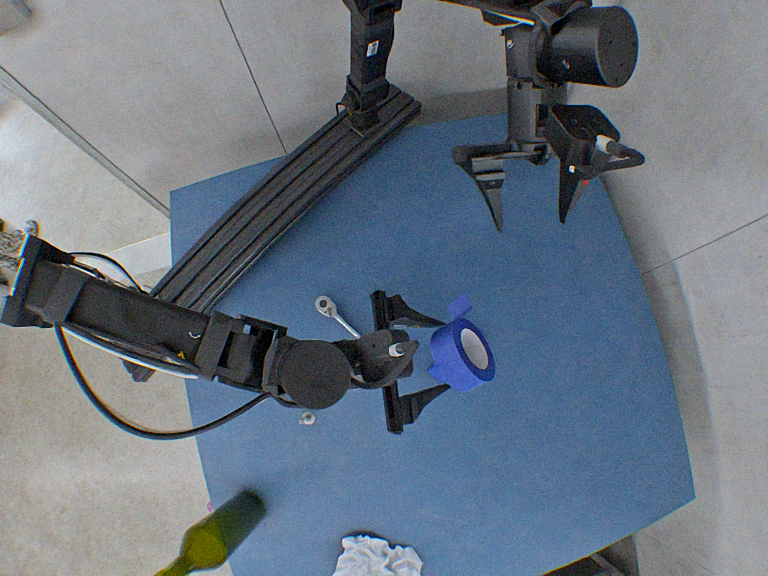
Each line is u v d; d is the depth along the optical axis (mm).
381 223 746
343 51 728
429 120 1053
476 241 735
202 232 747
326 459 636
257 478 625
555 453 631
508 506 608
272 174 732
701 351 711
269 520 604
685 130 623
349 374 318
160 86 661
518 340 686
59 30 435
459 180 769
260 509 610
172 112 748
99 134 715
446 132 801
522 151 312
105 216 1631
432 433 646
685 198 682
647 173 787
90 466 1320
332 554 589
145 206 1636
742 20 394
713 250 631
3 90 1983
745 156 493
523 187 766
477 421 650
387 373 321
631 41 205
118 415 256
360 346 350
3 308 222
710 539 664
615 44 200
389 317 427
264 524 602
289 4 574
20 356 1444
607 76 211
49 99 556
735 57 439
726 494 625
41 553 1185
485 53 809
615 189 936
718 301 640
